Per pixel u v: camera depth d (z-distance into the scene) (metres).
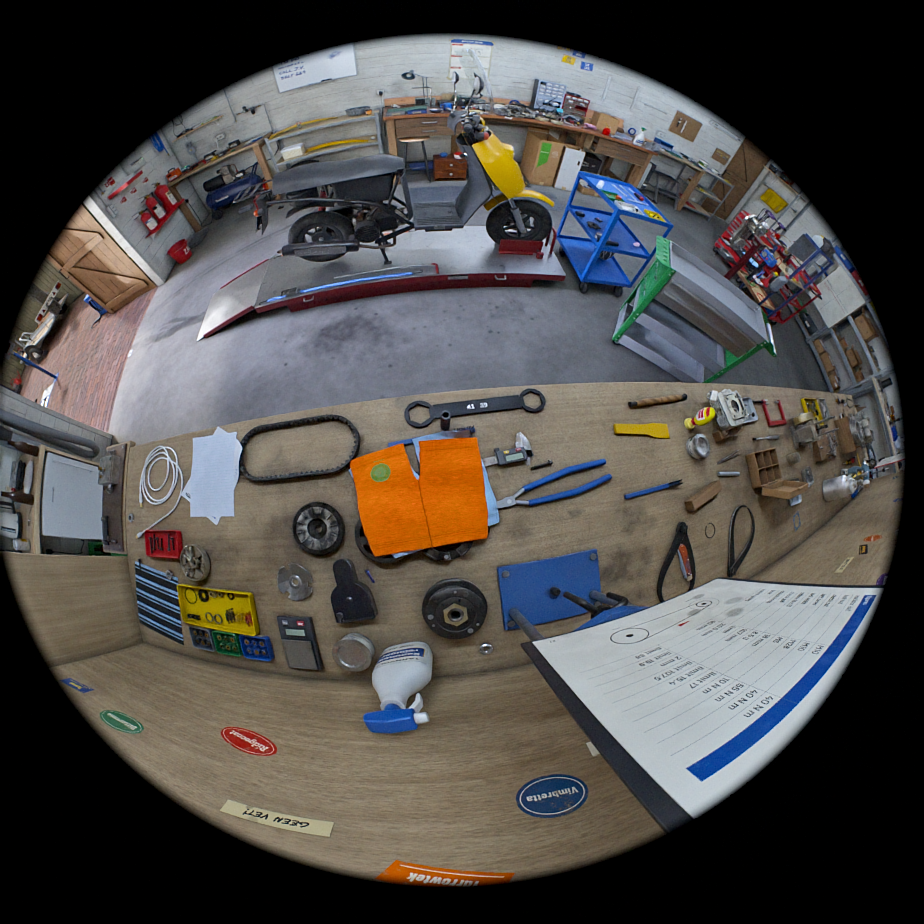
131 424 1.571
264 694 0.402
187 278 1.926
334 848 0.081
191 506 0.589
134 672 0.311
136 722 0.165
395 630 0.548
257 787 0.148
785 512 0.609
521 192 1.234
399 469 0.602
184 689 0.332
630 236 1.477
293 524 0.578
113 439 1.540
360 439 0.636
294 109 1.251
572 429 0.650
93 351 1.774
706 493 0.591
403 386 1.639
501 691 0.435
